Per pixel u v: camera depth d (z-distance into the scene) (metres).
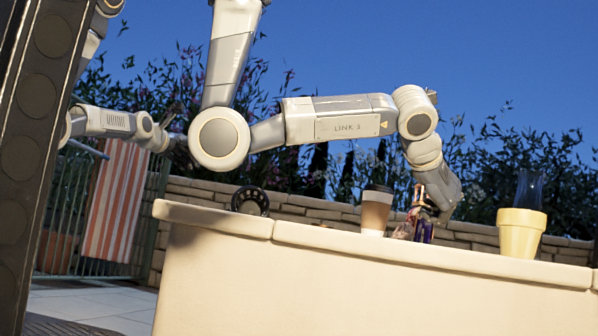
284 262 1.094
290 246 1.099
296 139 0.842
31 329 0.869
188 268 1.112
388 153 6.492
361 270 1.076
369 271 1.074
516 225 1.068
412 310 1.052
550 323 1.017
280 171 6.594
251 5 0.821
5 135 0.697
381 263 1.074
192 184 4.668
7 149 0.700
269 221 1.085
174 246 1.124
